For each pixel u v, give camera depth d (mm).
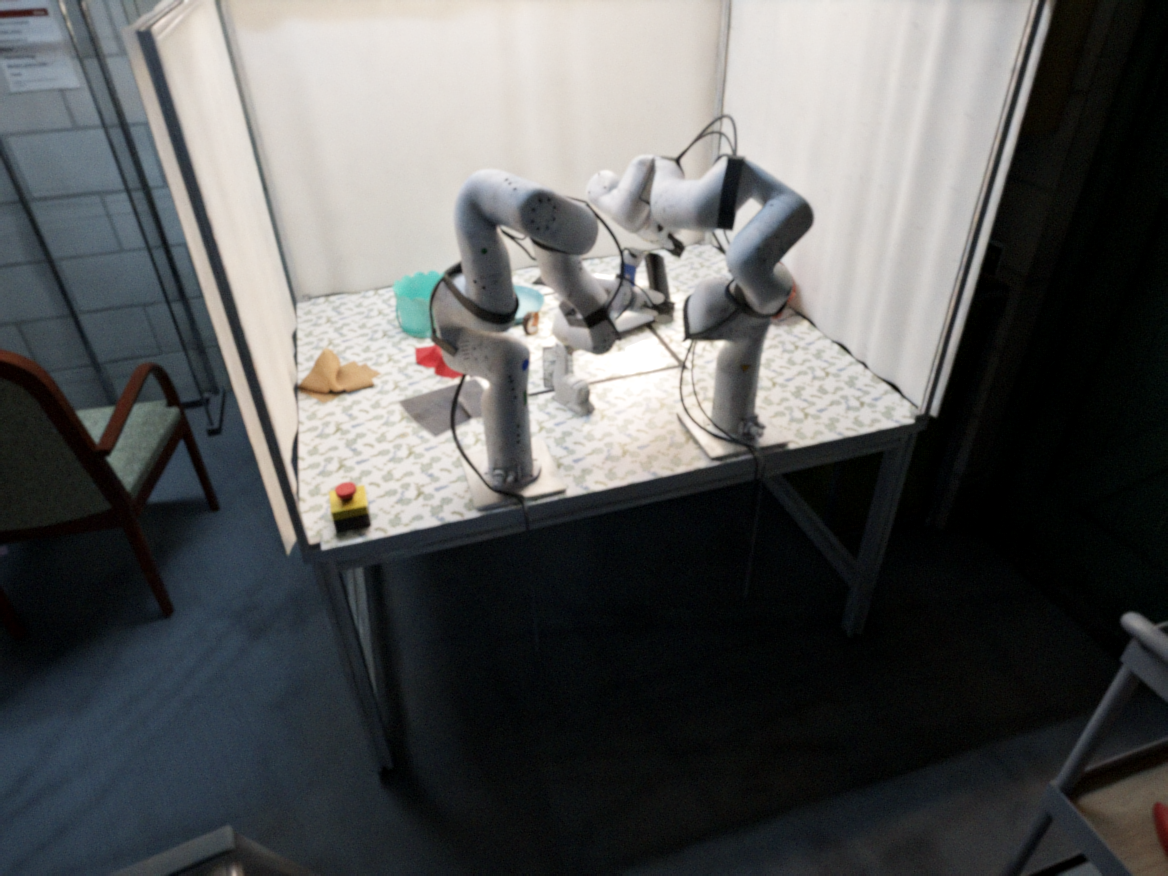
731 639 2191
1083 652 2127
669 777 1849
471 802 1808
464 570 2442
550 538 2557
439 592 2366
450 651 2177
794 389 1863
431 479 1600
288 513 1367
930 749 1895
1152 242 1866
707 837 1729
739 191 1277
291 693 2072
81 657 2188
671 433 1720
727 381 1607
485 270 1288
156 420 2370
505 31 2131
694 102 2395
